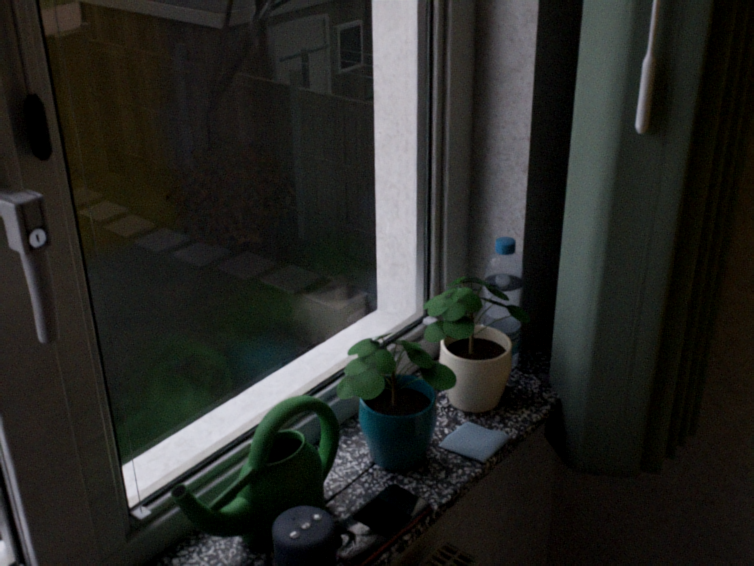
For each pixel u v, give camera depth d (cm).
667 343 135.1
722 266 139.6
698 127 120.3
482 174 148.9
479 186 150.2
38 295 83.9
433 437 138.2
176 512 118.6
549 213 153.0
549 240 155.9
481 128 145.7
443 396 147.3
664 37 114.9
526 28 134.2
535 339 162.8
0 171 82.9
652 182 123.5
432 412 128.4
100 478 106.8
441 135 142.5
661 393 139.0
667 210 124.4
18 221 79.8
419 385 134.0
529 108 138.9
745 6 115.9
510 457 169.1
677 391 143.0
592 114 125.1
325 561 107.9
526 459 175.0
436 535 154.9
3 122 83.0
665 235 126.1
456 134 143.3
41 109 85.1
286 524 108.7
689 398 147.2
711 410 159.4
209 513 109.4
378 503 124.4
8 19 82.6
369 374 125.1
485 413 143.2
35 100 84.6
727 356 153.6
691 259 128.3
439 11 133.1
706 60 116.4
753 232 142.9
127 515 113.7
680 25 113.6
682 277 129.9
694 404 151.0
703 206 124.7
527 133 140.7
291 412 115.7
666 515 173.9
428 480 129.7
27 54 84.9
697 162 122.3
